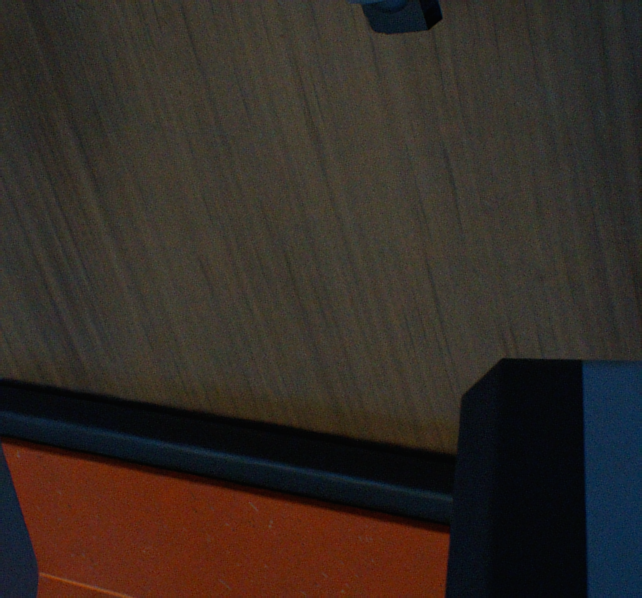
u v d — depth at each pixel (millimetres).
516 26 157
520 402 74
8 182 220
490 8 157
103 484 239
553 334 182
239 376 220
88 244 219
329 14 169
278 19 174
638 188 162
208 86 186
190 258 209
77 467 240
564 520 66
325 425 216
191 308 216
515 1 155
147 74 191
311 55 174
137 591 255
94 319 230
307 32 173
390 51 168
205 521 230
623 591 63
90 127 203
